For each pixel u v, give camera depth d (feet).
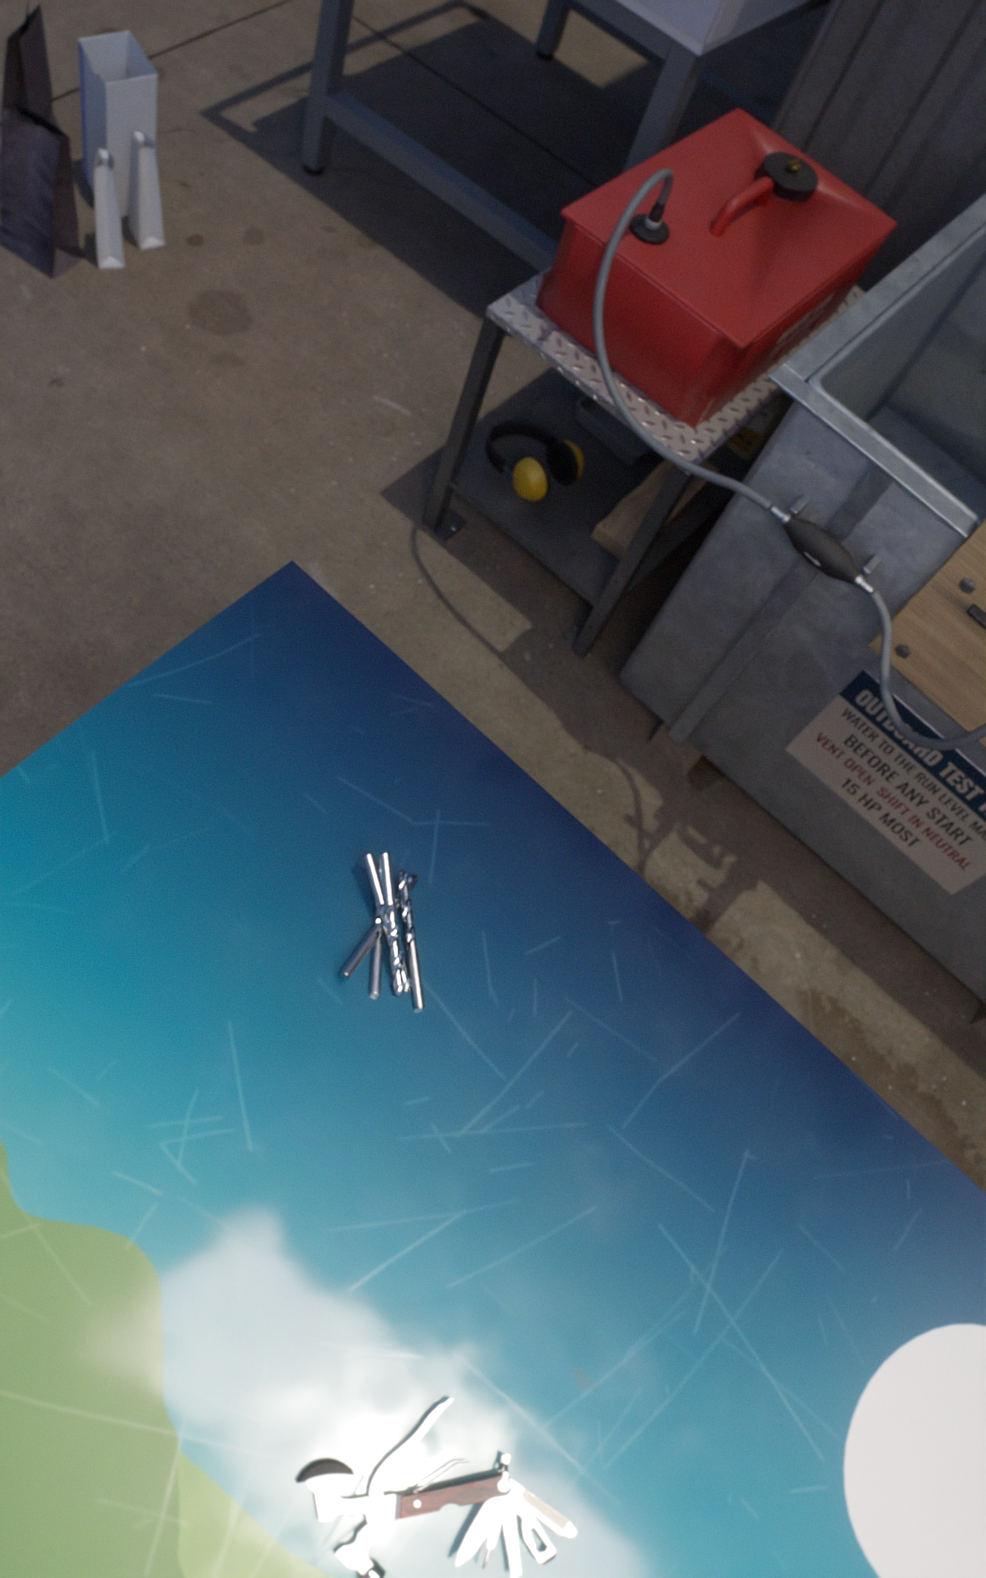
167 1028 3.403
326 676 3.993
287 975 3.549
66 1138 3.212
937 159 6.837
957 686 5.150
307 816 3.772
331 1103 3.423
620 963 3.808
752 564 5.631
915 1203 3.692
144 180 7.528
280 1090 3.405
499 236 7.923
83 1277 3.073
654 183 4.968
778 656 5.928
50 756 3.657
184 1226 3.190
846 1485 3.278
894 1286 3.563
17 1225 3.087
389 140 7.936
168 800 3.688
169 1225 3.182
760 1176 3.619
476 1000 3.651
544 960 3.754
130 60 7.487
